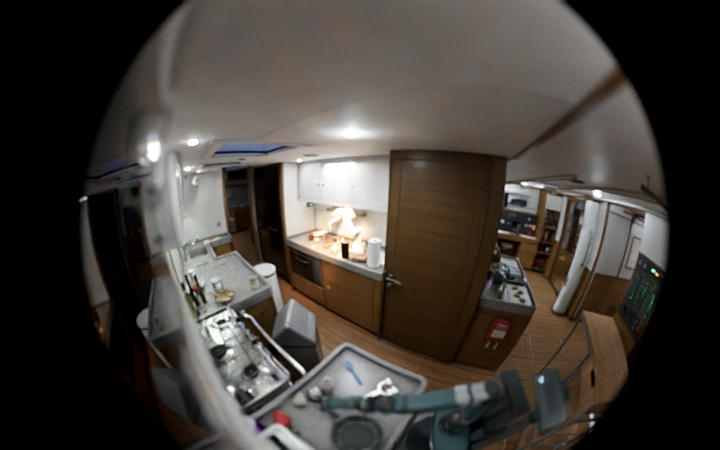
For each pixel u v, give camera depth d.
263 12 0.077
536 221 3.428
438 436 0.423
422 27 0.141
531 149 0.597
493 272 1.637
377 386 0.648
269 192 2.565
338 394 0.589
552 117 0.261
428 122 0.615
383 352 1.743
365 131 0.832
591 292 1.275
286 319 1.122
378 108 0.515
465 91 0.319
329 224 2.307
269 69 0.229
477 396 0.332
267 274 1.954
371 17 0.129
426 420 0.780
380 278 1.720
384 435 0.392
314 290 2.424
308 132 0.812
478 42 0.141
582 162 0.434
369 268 1.842
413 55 0.220
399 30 0.156
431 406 0.350
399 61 0.245
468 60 0.198
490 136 0.628
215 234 2.369
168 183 0.528
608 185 0.472
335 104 0.477
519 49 0.113
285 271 2.792
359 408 0.390
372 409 0.384
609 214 0.997
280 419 0.363
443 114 0.505
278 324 1.173
